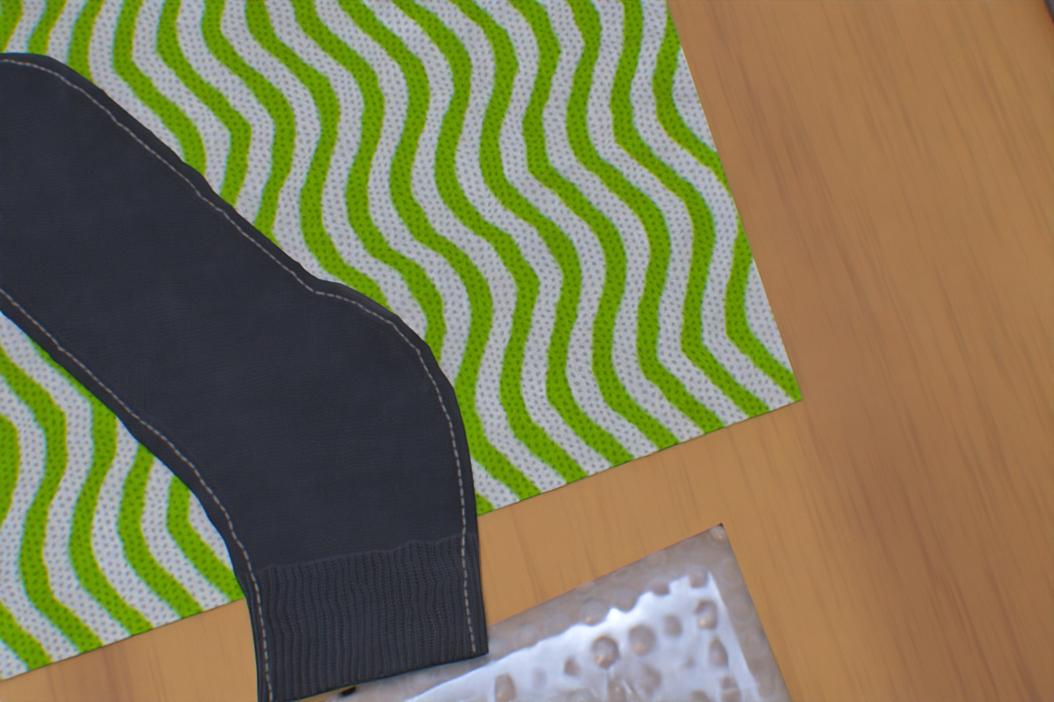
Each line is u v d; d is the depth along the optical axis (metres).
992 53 0.884
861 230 0.857
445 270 0.850
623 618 0.797
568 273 0.850
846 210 0.860
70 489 0.819
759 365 0.835
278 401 0.829
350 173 0.866
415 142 0.870
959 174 0.865
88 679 0.794
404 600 0.801
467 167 0.866
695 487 0.819
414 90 0.879
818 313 0.844
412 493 0.815
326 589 0.803
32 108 0.874
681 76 0.880
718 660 0.795
